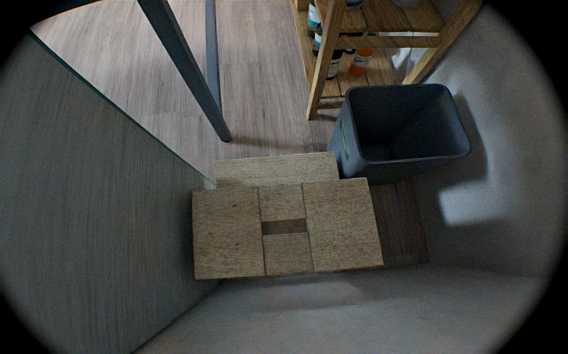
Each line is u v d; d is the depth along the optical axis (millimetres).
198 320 496
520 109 516
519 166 545
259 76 1239
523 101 503
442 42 681
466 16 567
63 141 255
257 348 346
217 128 993
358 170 741
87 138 295
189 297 562
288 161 861
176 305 487
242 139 1148
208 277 541
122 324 309
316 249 551
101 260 295
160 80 1253
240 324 460
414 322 383
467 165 731
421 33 838
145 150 445
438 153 780
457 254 807
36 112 219
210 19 1078
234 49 1292
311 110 1068
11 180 188
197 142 1150
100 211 307
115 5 1446
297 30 1144
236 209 580
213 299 682
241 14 1366
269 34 1315
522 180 540
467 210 748
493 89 586
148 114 1199
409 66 963
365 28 673
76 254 255
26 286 185
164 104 1212
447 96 701
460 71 693
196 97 764
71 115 269
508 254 591
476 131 675
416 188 1045
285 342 362
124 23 1388
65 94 259
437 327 347
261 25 1336
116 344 286
